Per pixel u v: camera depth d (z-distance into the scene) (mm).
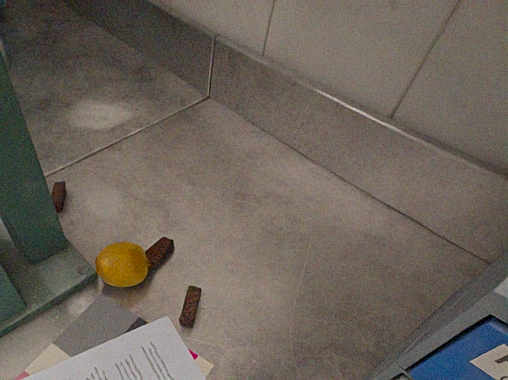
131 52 671
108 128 553
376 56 394
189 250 426
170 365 350
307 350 358
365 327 370
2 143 290
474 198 384
